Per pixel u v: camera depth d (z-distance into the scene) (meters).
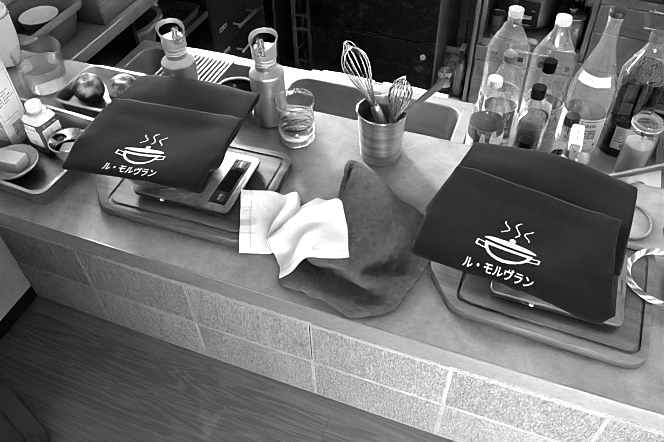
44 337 2.155
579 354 0.934
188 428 1.913
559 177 0.995
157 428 1.914
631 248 1.051
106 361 2.084
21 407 1.705
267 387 2.005
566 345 0.929
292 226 1.084
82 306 2.194
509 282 0.864
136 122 1.131
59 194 1.205
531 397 1.545
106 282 1.982
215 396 1.987
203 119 1.129
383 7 2.654
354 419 1.922
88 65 1.529
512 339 0.956
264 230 1.106
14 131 1.287
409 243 1.086
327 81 1.803
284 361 1.904
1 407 1.627
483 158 1.050
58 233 1.147
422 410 1.801
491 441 1.781
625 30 2.362
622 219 0.937
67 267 2.013
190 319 1.941
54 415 1.950
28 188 1.220
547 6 2.588
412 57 2.776
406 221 1.103
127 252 1.099
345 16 2.754
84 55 1.783
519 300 0.969
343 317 0.992
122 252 1.105
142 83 1.220
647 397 0.881
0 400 1.617
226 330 1.902
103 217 1.160
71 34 1.807
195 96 1.176
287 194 1.176
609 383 0.899
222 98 1.174
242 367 2.048
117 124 1.122
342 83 1.793
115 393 2.000
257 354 1.939
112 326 2.182
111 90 1.366
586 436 1.579
